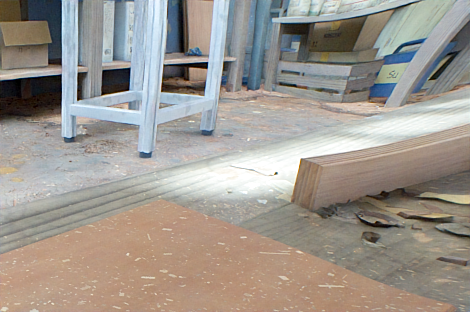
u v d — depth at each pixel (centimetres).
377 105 219.7
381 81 244.4
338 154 35.9
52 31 259.1
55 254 24.8
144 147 133.0
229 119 185.3
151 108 126.5
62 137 165.7
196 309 19.5
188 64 275.7
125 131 170.3
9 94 260.7
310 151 51.6
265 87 260.0
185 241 25.7
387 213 34.0
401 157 36.5
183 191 40.0
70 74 145.4
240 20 232.6
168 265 23.2
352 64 240.1
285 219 33.6
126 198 39.0
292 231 31.6
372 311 18.6
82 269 23.2
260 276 21.8
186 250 24.7
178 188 40.8
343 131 62.0
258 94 252.3
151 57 121.5
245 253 24.1
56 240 26.5
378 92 246.4
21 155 144.3
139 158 135.1
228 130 166.1
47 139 163.8
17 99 247.5
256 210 35.4
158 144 149.8
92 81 194.8
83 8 184.4
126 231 27.3
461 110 68.3
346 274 21.5
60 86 277.4
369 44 252.4
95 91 197.9
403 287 24.2
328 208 34.5
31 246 25.9
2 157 143.0
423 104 77.9
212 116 155.2
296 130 166.1
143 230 27.3
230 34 342.1
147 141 131.4
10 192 111.7
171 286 21.3
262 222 33.2
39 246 25.9
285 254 23.8
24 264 23.9
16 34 191.5
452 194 37.0
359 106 213.6
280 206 36.2
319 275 21.6
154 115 129.2
